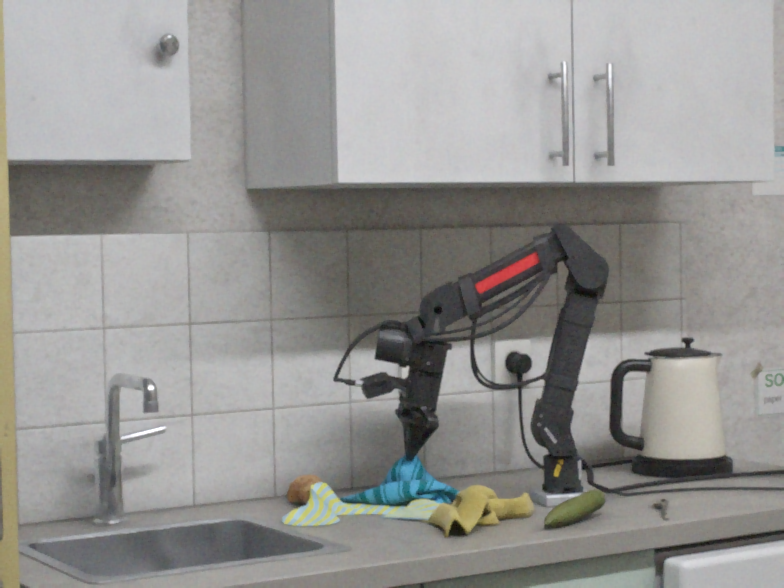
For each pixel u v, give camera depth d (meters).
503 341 3.139
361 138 2.631
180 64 2.656
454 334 3.095
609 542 2.537
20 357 2.674
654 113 2.930
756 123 3.052
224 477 2.863
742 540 2.717
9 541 2.145
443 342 2.814
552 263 2.761
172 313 2.806
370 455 3.010
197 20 2.824
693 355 3.057
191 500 2.833
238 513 2.755
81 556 2.570
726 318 3.443
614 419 3.083
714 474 3.023
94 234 2.733
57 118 2.555
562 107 2.780
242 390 2.876
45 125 2.545
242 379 2.876
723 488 2.899
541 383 3.199
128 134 2.614
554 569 2.511
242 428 2.878
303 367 2.935
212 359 2.846
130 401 2.772
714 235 3.421
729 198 3.439
